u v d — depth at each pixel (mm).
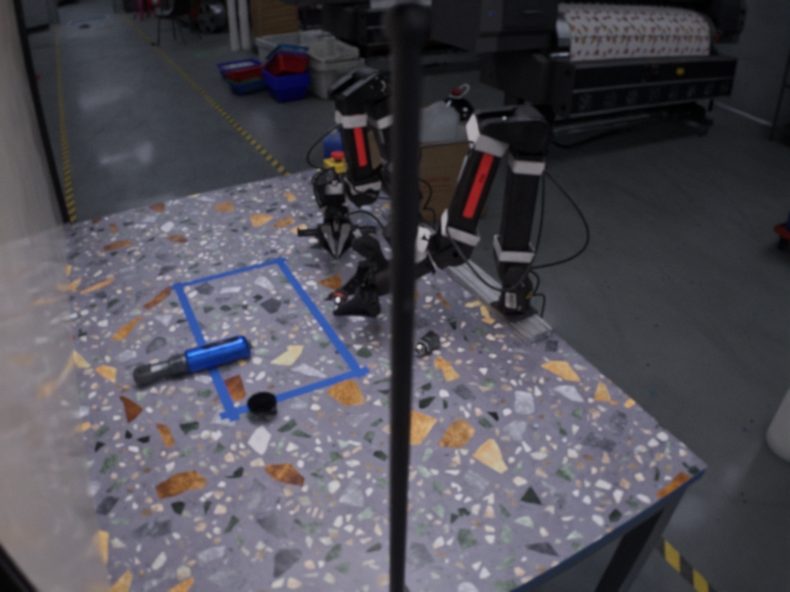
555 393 1006
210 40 7940
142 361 1070
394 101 326
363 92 1212
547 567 728
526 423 948
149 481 841
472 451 901
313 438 923
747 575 1429
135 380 997
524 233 1051
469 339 1131
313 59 5046
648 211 3342
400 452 485
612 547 1556
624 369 2194
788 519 1570
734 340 2328
